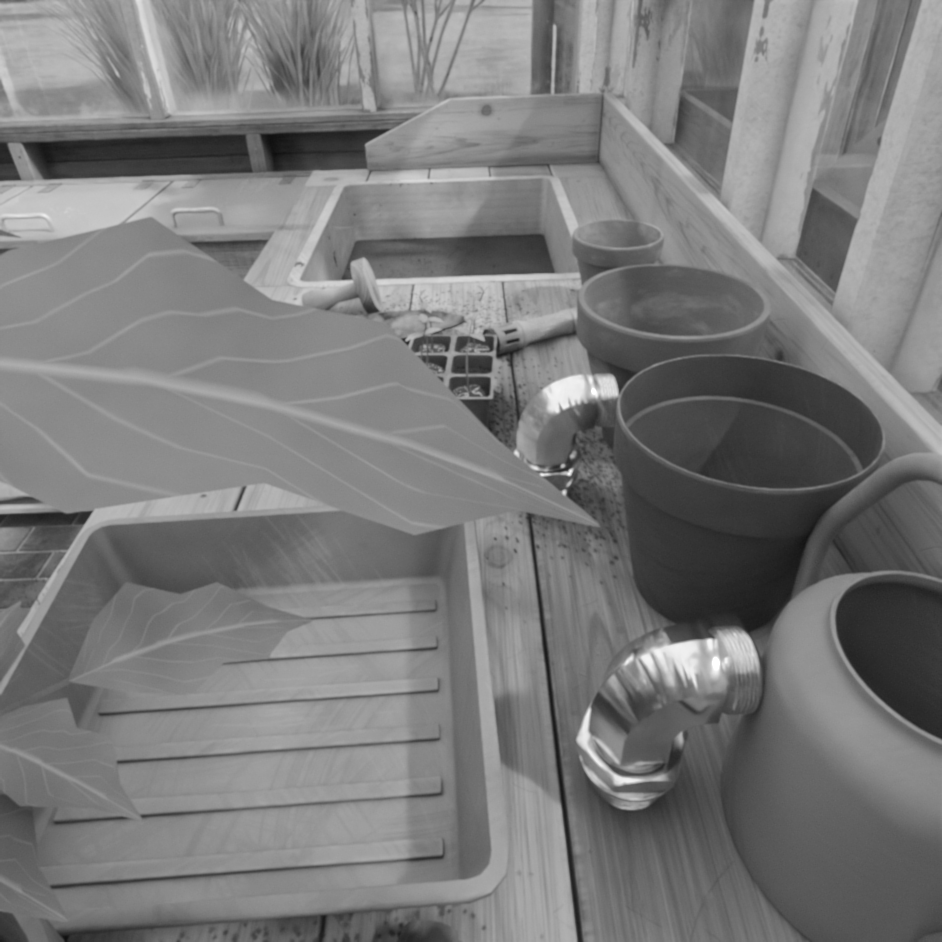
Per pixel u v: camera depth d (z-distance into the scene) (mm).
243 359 80
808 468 490
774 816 326
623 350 553
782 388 493
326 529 509
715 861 365
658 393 504
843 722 284
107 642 196
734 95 1865
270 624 227
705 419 521
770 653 331
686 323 660
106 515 606
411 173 1479
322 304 901
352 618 500
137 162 1919
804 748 296
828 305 780
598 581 526
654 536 445
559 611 504
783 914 340
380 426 84
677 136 1994
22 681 403
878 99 3378
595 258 822
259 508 608
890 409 469
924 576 328
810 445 487
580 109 1435
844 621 383
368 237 1473
